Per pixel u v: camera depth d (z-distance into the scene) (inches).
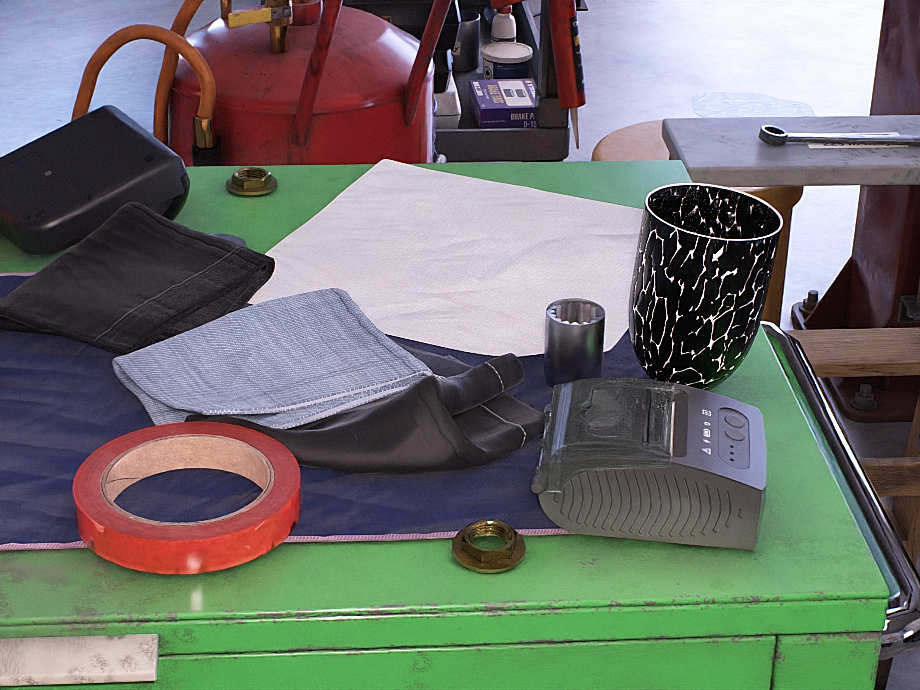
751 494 33.08
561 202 47.79
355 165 49.93
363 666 32.65
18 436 36.80
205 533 32.55
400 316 41.67
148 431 35.65
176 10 196.98
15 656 31.41
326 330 39.40
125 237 43.26
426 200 47.78
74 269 42.12
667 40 190.73
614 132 124.08
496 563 33.04
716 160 70.15
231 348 38.79
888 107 121.05
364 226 46.23
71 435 36.87
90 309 40.38
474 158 144.12
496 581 32.80
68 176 45.12
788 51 188.24
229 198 47.79
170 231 43.58
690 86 178.42
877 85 123.32
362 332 39.43
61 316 40.20
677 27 194.62
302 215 46.91
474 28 159.86
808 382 46.23
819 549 33.87
